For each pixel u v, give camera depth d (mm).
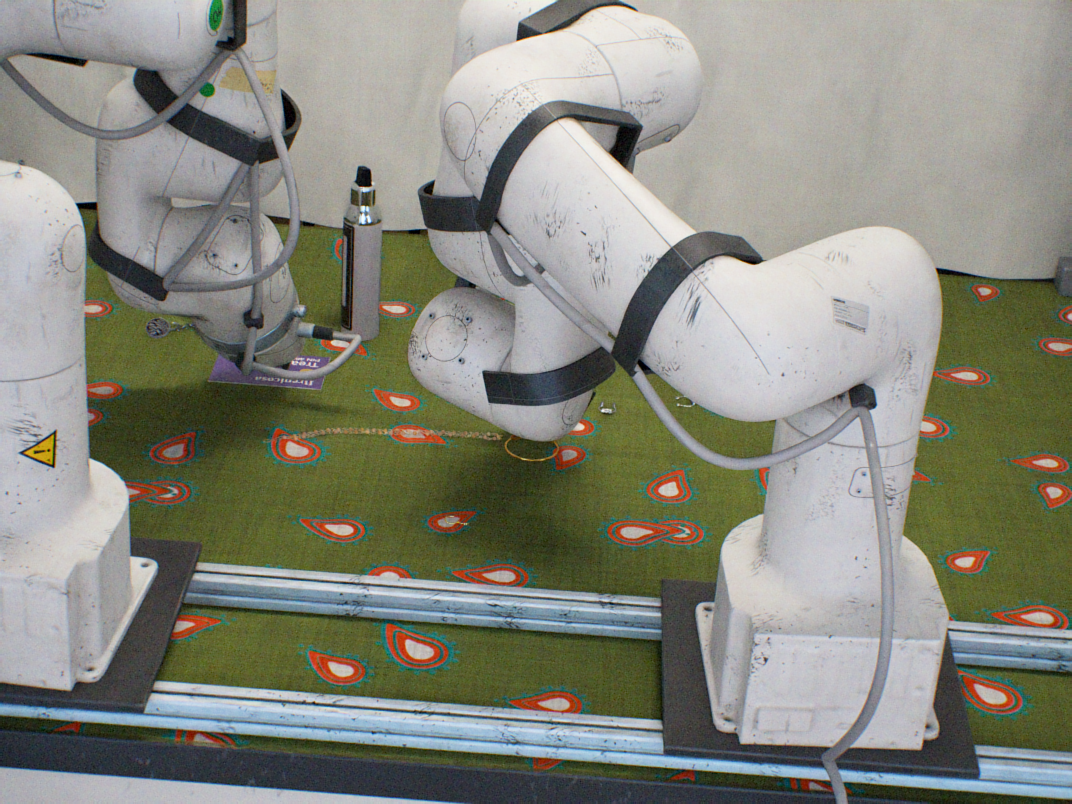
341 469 1495
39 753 1212
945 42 1789
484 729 1205
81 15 1250
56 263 1136
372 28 1795
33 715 1214
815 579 1192
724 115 1826
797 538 1187
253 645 1296
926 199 1857
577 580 1385
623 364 1104
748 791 1202
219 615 1322
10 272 1125
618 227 1085
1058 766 1204
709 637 1278
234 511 1435
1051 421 1631
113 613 1231
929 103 1817
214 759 1208
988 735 1261
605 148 1186
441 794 1212
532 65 1145
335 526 1426
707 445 1561
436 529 1431
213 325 1471
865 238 1127
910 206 1863
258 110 1376
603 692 1275
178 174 1390
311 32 1800
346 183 1857
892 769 1187
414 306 1742
